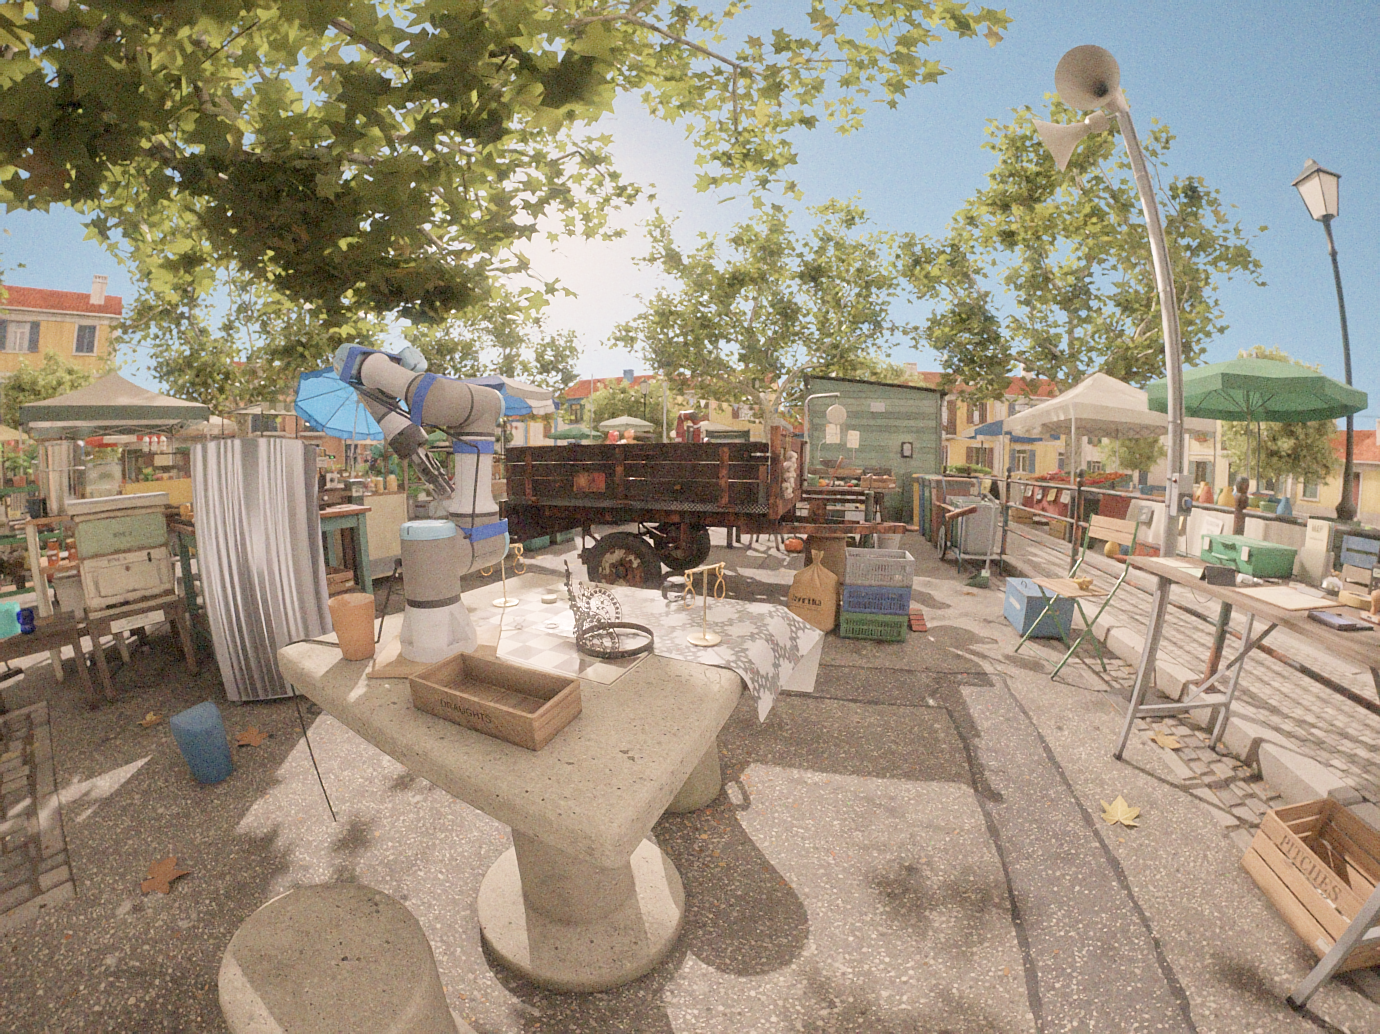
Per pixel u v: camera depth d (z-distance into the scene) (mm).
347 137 1118
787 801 1285
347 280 2329
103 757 780
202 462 1278
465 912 799
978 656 2265
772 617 901
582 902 742
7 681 794
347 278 2300
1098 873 743
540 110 1182
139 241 1116
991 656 2246
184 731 884
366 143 1225
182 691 1384
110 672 1284
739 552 5375
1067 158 1513
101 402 3314
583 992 637
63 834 437
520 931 721
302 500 1573
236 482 1373
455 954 675
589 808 363
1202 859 616
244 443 1379
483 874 932
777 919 842
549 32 983
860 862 1000
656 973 698
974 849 969
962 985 574
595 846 337
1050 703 1667
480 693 551
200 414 4778
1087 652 2130
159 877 520
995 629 2643
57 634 865
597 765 429
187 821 743
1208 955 368
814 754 1533
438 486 831
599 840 337
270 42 876
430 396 620
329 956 325
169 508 1754
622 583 3231
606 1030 552
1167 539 1403
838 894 901
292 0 485
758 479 2665
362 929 385
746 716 1825
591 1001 617
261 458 1433
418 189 1707
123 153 630
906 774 1361
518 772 406
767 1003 618
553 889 732
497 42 957
